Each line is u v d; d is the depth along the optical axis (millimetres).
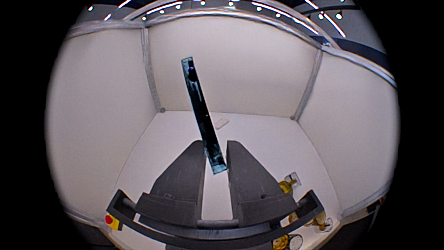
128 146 430
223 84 674
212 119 749
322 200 264
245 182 60
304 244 127
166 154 487
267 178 62
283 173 435
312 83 566
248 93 715
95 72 147
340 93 314
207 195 357
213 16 372
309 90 614
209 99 752
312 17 2273
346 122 282
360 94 155
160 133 600
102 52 145
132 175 347
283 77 609
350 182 174
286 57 508
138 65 439
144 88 559
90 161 145
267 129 702
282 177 418
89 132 158
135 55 381
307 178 391
